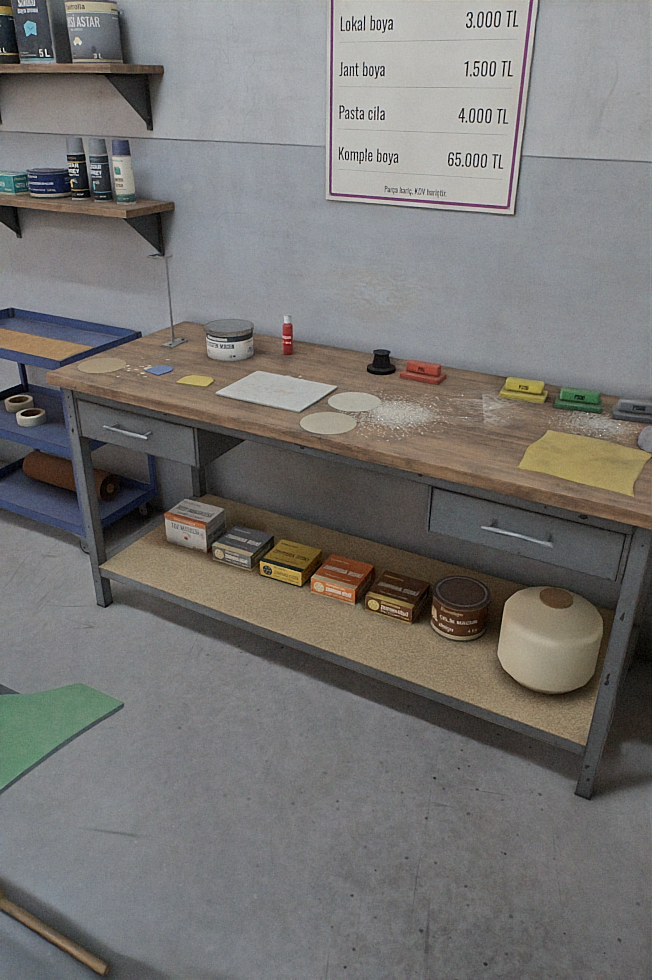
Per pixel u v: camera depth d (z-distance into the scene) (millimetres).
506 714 2057
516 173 2104
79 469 2511
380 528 2840
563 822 1968
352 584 2479
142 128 2642
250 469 3037
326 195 2402
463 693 2127
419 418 2054
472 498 1832
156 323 2969
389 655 2267
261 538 2726
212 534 2753
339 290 2524
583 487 1709
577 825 1961
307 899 1778
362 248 2424
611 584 2475
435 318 2400
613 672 1837
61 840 1912
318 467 2866
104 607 2757
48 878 1821
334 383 2291
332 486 2871
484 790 2056
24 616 2711
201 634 2629
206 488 3201
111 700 1309
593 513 1665
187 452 2237
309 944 1685
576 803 2021
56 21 2479
